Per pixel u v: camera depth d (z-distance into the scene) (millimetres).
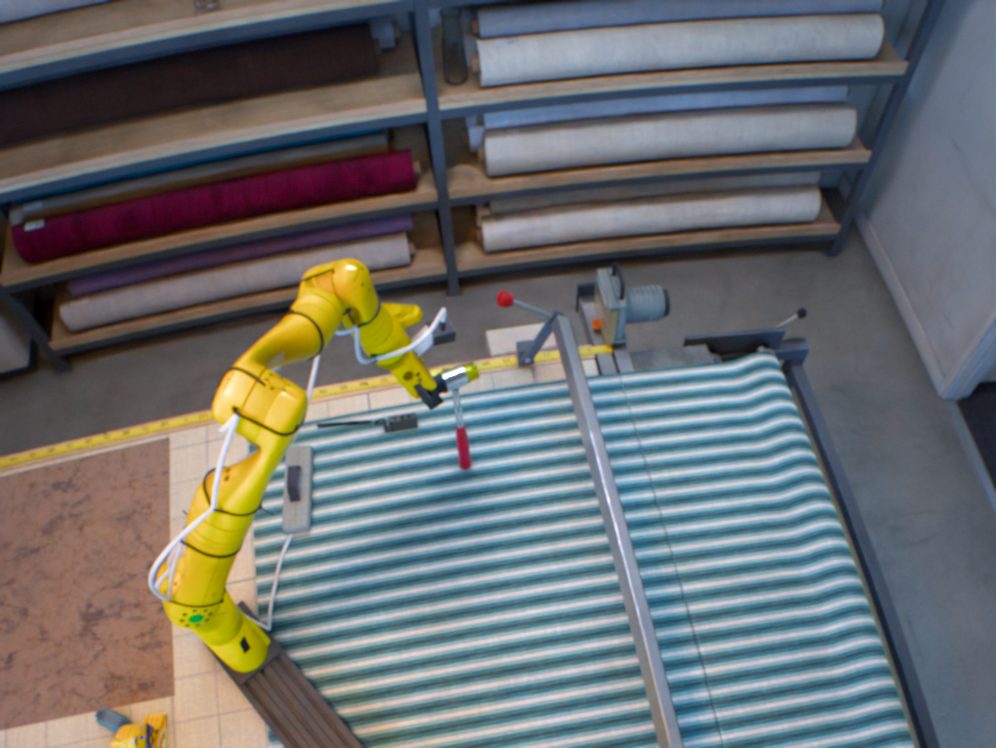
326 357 2825
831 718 1503
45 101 2008
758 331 1822
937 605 2550
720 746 1487
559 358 1733
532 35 2050
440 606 1562
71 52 1770
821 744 1489
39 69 1789
